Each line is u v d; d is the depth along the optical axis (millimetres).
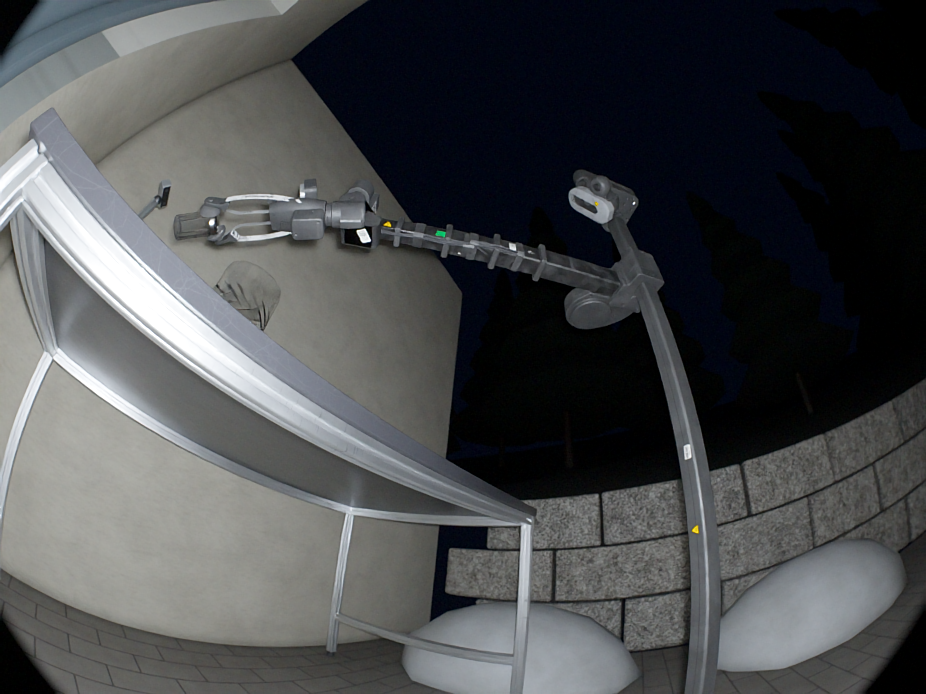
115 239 148
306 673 625
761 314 3200
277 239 1370
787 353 2629
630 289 665
